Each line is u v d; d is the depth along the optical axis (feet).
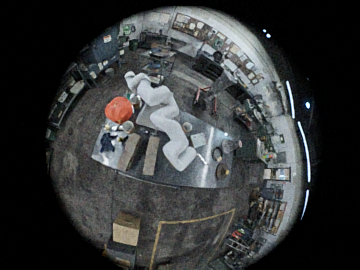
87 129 2.963
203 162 2.798
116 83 4.232
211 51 6.674
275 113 11.584
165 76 5.697
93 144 3.115
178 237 3.797
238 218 6.890
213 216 5.453
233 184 7.161
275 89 6.966
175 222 4.160
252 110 6.839
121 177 3.634
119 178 3.563
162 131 2.424
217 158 3.110
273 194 8.252
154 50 3.116
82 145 2.657
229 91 10.814
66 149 1.796
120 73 4.435
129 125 1.920
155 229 3.459
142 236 2.867
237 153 7.451
